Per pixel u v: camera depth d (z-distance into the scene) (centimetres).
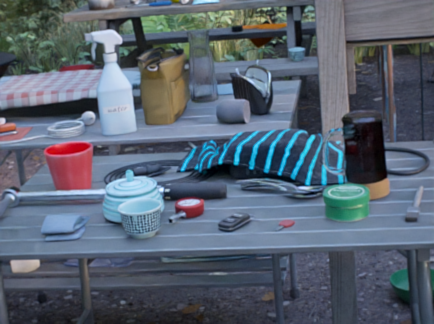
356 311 238.3
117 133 230.8
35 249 163.9
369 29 218.3
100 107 229.1
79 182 191.9
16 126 251.4
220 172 199.0
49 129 234.0
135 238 164.6
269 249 155.3
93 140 228.1
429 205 167.4
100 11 484.1
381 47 485.0
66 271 260.0
